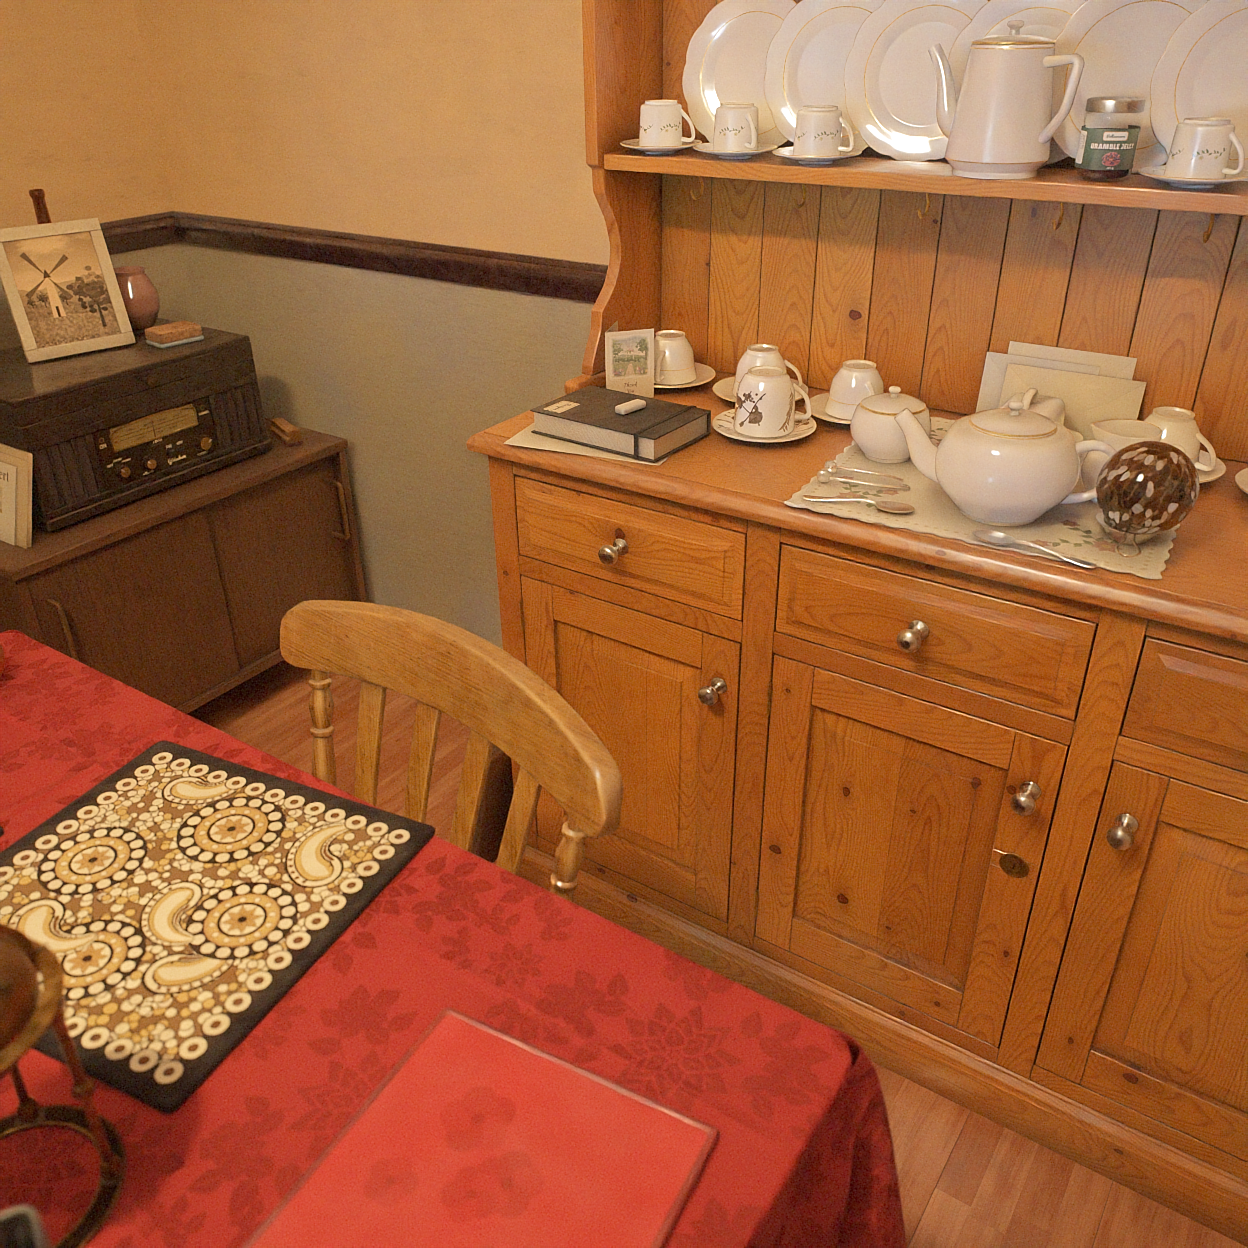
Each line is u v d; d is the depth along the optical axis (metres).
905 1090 1.590
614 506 1.485
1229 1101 1.334
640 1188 0.663
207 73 2.225
